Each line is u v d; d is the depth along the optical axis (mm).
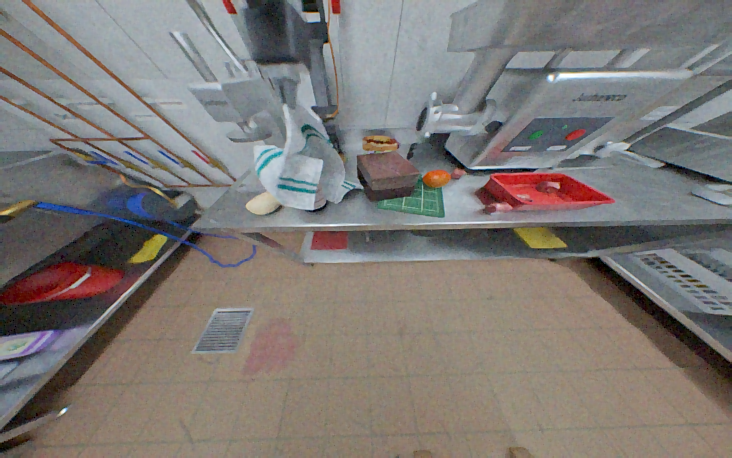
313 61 372
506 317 873
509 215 359
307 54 179
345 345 789
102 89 477
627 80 269
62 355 638
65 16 357
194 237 1287
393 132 627
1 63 427
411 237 1027
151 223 1168
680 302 743
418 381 699
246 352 772
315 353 768
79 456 568
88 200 698
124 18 361
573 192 389
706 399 658
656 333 819
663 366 730
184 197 971
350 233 1053
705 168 459
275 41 163
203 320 869
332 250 957
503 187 366
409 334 820
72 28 373
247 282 1020
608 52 432
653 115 385
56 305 771
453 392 675
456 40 305
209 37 391
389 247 971
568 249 956
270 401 659
